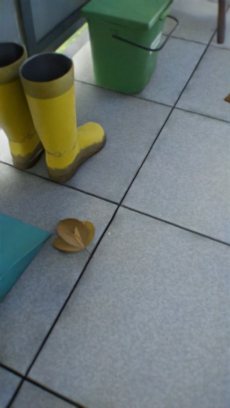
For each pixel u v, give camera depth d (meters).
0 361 0.591
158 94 1.061
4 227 0.756
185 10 1.424
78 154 0.835
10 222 0.765
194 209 0.793
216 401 0.554
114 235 0.748
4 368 0.589
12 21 0.813
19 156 0.827
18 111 0.721
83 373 0.581
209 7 1.450
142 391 0.565
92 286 0.676
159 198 0.812
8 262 0.704
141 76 1.010
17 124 0.744
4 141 0.928
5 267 0.698
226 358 0.597
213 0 1.499
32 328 0.627
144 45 0.925
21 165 0.849
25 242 0.733
